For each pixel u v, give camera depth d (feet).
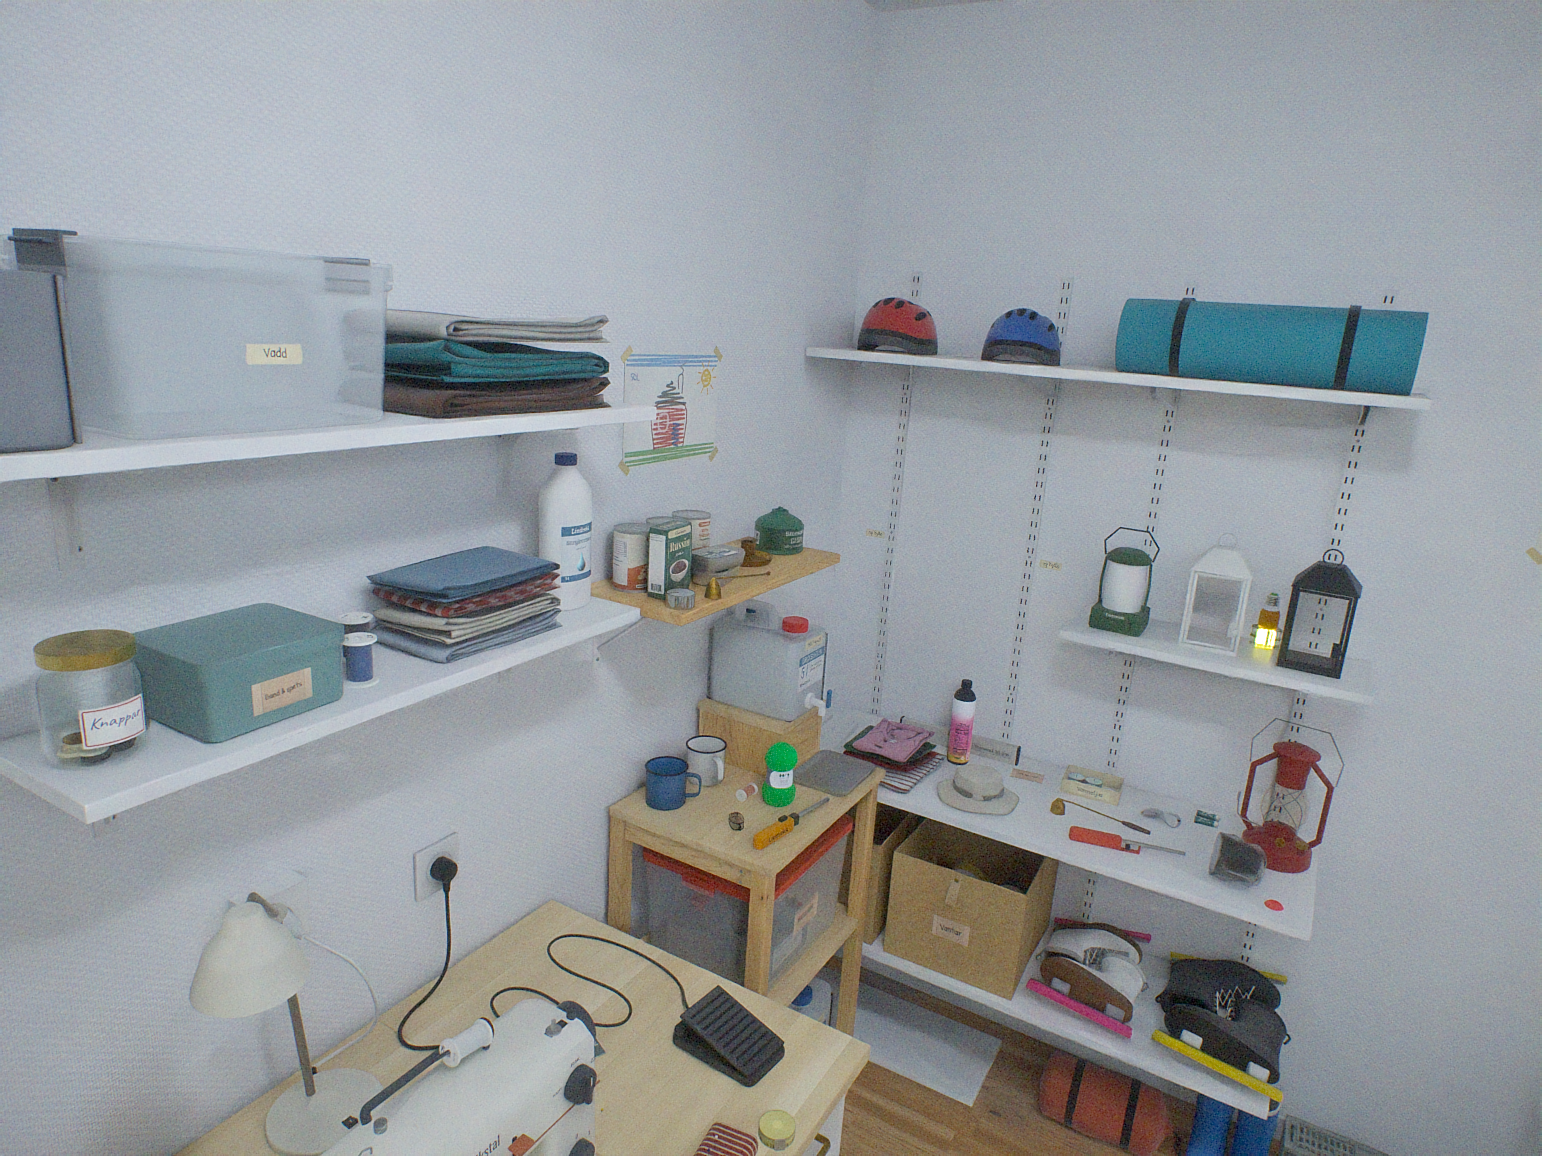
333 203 3.881
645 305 5.670
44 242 2.693
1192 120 6.519
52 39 2.989
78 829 3.482
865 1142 7.247
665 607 5.327
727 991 5.167
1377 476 6.376
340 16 3.764
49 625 3.280
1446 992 6.757
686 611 5.281
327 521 4.123
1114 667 7.491
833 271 7.556
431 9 4.101
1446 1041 6.816
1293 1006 7.300
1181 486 6.996
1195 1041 6.523
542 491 4.784
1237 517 6.848
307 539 4.057
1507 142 5.724
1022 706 7.932
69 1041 3.592
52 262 2.710
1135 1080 7.406
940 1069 7.921
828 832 6.718
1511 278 5.834
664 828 5.984
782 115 6.541
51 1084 3.565
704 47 5.701
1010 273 7.316
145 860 3.714
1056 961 7.085
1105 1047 6.713
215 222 3.504
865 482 8.260
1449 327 6.032
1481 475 6.094
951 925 7.213
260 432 3.141
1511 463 6.006
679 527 5.444
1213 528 6.941
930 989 8.867
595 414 4.385
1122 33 6.631
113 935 3.661
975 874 7.604
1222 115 6.426
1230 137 6.428
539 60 4.653
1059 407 7.323
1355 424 6.346
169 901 3.827
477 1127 3.420
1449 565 6.270
